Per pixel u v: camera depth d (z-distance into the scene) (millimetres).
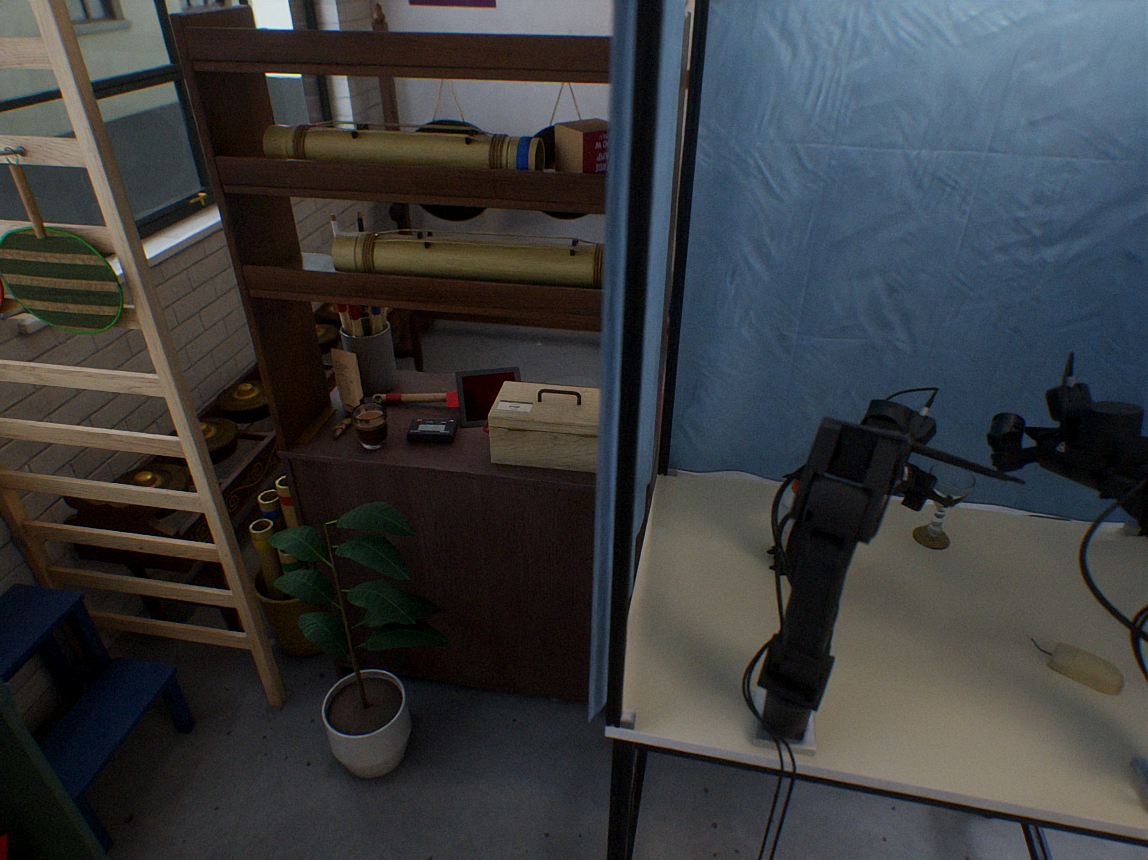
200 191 2635
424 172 1330
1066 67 1043
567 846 1778
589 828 1815
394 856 1758
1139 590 1252
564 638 1923
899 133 1128
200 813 1844
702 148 1204
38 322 1890
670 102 1008
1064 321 1225
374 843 1783
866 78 1103
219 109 1385
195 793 1887
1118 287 1180
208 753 1980
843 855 1762
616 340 750
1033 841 1576
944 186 1162
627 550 852
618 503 818
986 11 1031
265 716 2075
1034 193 1132
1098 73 1036
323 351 2804
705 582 1265
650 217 656
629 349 720
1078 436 1038
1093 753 999
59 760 1710
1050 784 962
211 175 1406
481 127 3761
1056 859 1756
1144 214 1116
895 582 1266
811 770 990
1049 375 1280
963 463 822
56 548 2045
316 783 1910
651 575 1279
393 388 1983
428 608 1779
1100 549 1336
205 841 1786
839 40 1087
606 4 3373
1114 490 938
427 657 2063
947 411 1346
